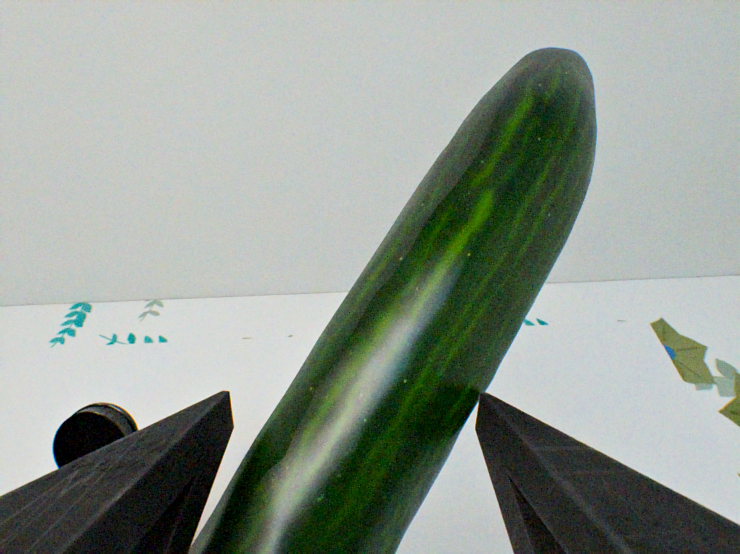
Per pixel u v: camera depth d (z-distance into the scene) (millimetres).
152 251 471
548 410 425
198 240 465
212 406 96
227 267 491
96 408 222
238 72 361
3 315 500
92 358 461
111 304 511
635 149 425
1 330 486
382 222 464
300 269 498
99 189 421
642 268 527
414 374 95
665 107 400
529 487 81
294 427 94
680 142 423
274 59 356
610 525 60
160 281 498
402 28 347
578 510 66
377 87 375
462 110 392
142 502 71
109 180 415
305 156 411
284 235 467
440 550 347
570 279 532
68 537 57
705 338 481
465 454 397
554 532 73
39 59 345
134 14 330
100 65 351
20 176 408
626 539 58
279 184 429
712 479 382
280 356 464
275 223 457
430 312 97
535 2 340
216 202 437
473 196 105
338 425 92
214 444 98
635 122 408
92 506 63
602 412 423
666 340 480
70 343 475
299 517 87
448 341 98
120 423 220
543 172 110
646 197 462
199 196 432
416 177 432
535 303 514
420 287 99
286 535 86
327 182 430
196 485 90
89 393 435
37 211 432
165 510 85
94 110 373
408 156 417
